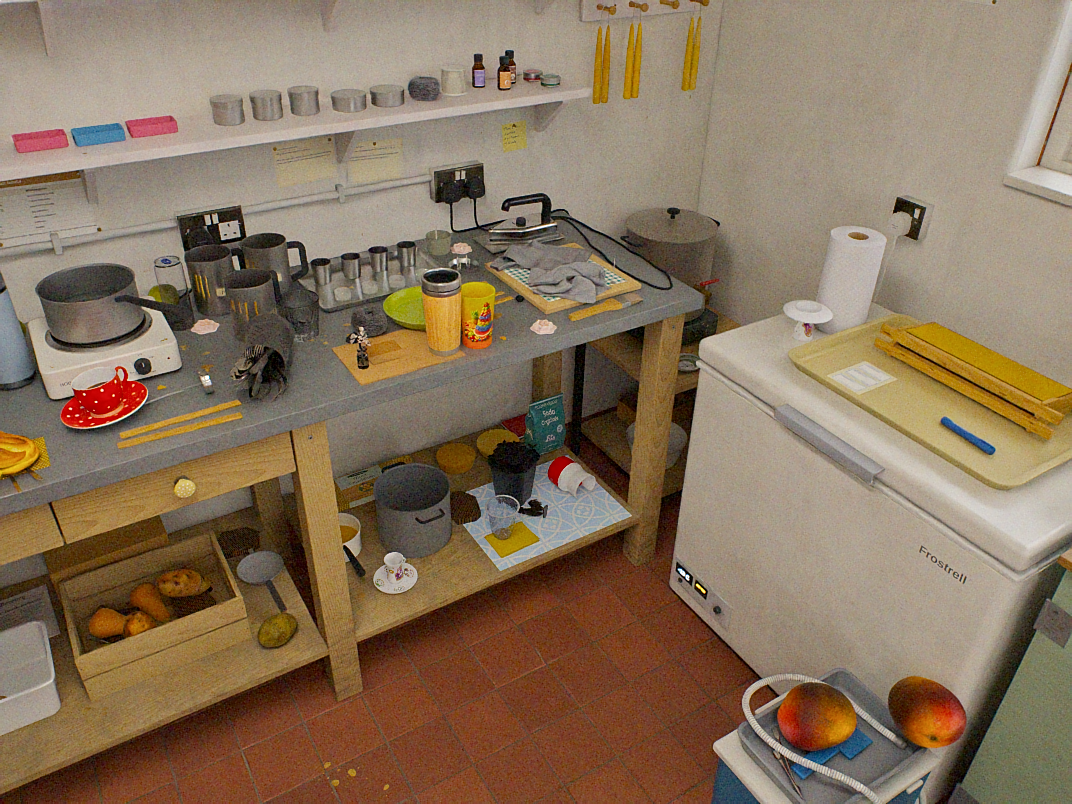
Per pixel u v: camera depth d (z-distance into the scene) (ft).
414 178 7.430
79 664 6.131
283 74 6.512
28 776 5.848
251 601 7.191
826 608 6.335
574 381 9.512
